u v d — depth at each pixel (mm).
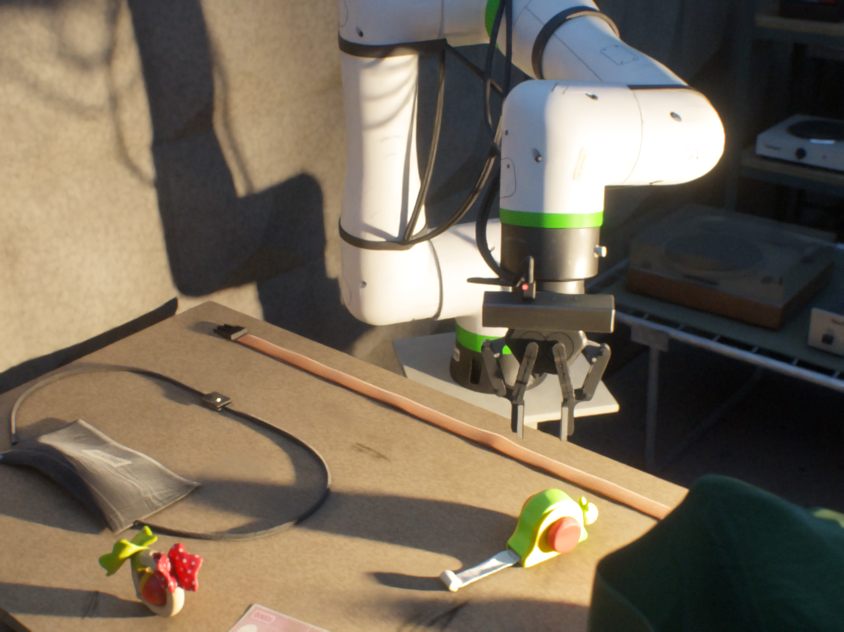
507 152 1124
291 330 2082
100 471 1332
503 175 1136
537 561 1208
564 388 1174
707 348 2363
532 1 1362
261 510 1313
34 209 1616
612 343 3036
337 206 2092
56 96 1571
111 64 1631
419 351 1874
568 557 1219
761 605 792
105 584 1204
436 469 1376
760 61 3365
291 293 2071
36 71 1543
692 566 831
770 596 783
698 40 3006
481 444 1419
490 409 1703
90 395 1564
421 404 1513
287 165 1968
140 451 1433
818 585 754
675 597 824
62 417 1514
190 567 1110
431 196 2310
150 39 1695
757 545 790
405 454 1407
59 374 1608
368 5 1419
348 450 1420
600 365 1165
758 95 3382
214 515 1307
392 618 1142
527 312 1073
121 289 1740
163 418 1503
